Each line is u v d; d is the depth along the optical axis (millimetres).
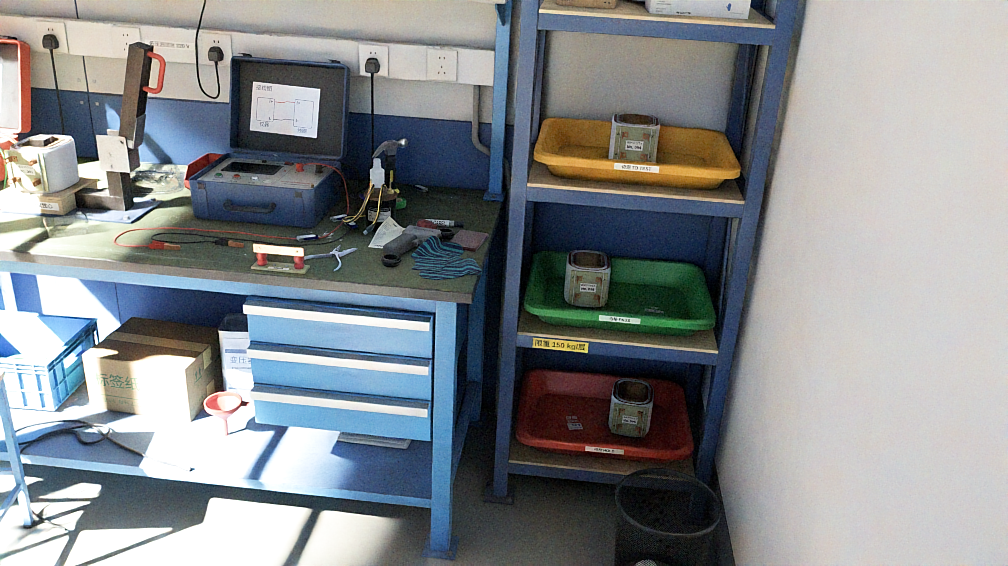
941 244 1120
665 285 2659
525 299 2371
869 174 1420
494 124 2542
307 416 2209
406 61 2494
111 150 2247
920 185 1206
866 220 1415
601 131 2510
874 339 1329
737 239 2184
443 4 2483
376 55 2487
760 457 1986
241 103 2532
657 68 2492
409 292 2003
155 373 2496
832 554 1432
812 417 1613
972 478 981
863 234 1423
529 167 2331
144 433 2487
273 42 2512
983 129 1032
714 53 2459
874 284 1351
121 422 2530
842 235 1533
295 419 2216
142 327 2689
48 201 2260
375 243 2225
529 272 2546
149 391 2526
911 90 1271
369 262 2114
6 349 2803
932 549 1066
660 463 2537
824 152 1693
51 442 2424
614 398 2624
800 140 1886
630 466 2516
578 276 2440
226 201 2261
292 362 2148
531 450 2562
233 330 2545
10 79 2581
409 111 2619
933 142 1175
